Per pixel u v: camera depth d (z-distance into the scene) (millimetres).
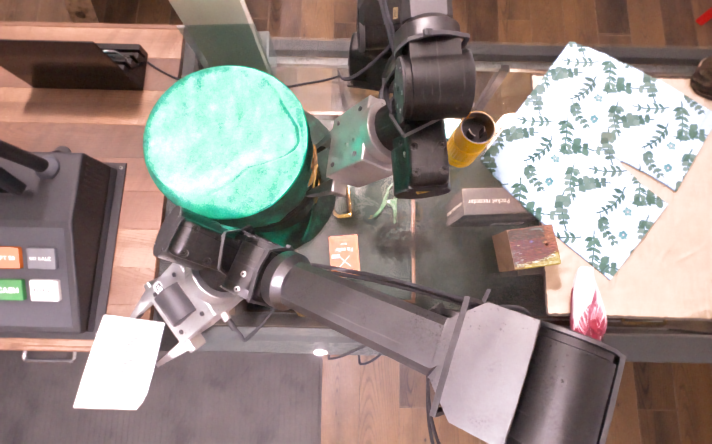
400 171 375
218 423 1493
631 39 1816
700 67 720
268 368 1530
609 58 738
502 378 233
